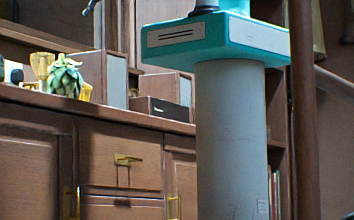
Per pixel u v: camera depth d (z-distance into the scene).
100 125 2.516
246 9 2.354
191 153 2.989
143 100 2.931
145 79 3.296
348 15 4.500
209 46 2.153
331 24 4.547
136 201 2.659
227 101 2.267
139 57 3.558
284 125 4.082
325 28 4.558
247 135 2.263
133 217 2.631
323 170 4.493
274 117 4.105
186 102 3.304
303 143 1.437
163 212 2.798
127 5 3.598
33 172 2.239
